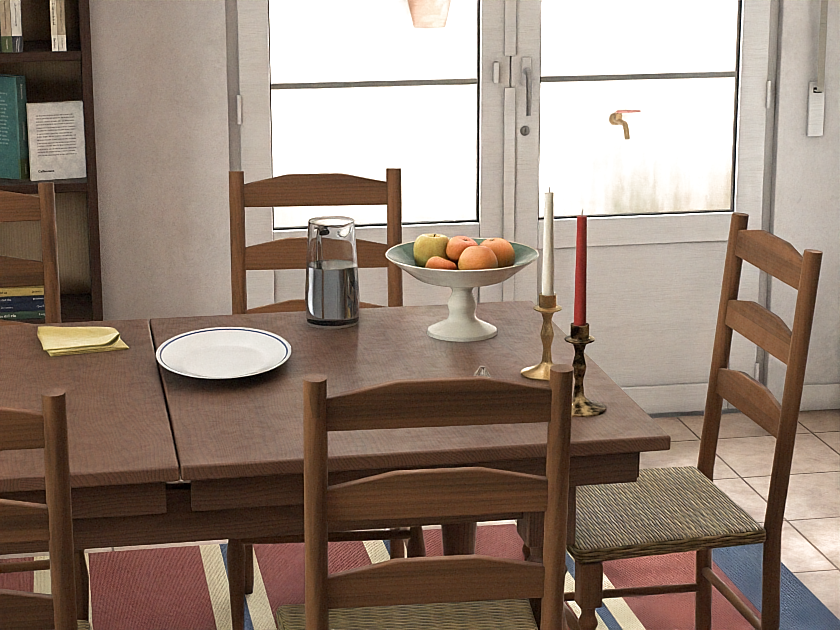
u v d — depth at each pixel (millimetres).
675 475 3871
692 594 4469
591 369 3553
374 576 2807
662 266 5711
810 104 5634
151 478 3021
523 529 3272
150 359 3626
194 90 5308
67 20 5184
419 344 3726
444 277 3662
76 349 3663
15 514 2675
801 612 4366
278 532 3190
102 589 4507
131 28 5236
